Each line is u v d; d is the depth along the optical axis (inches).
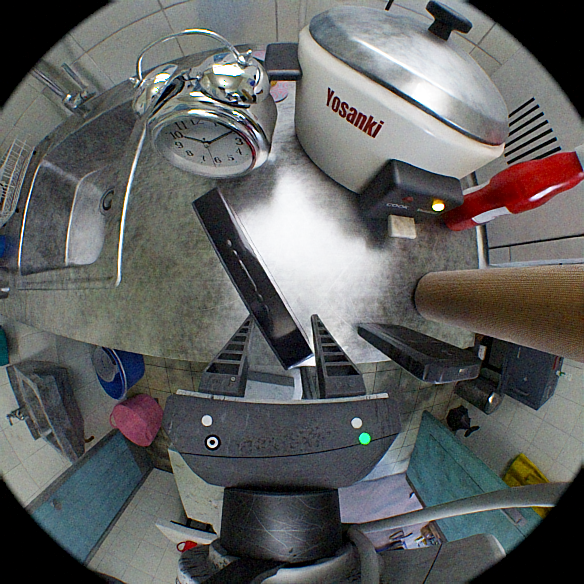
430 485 31.47
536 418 17.53
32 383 11.23
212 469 2.42
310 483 2.34
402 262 8.35
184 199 8.09
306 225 8.23
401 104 2.89
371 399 3.71
